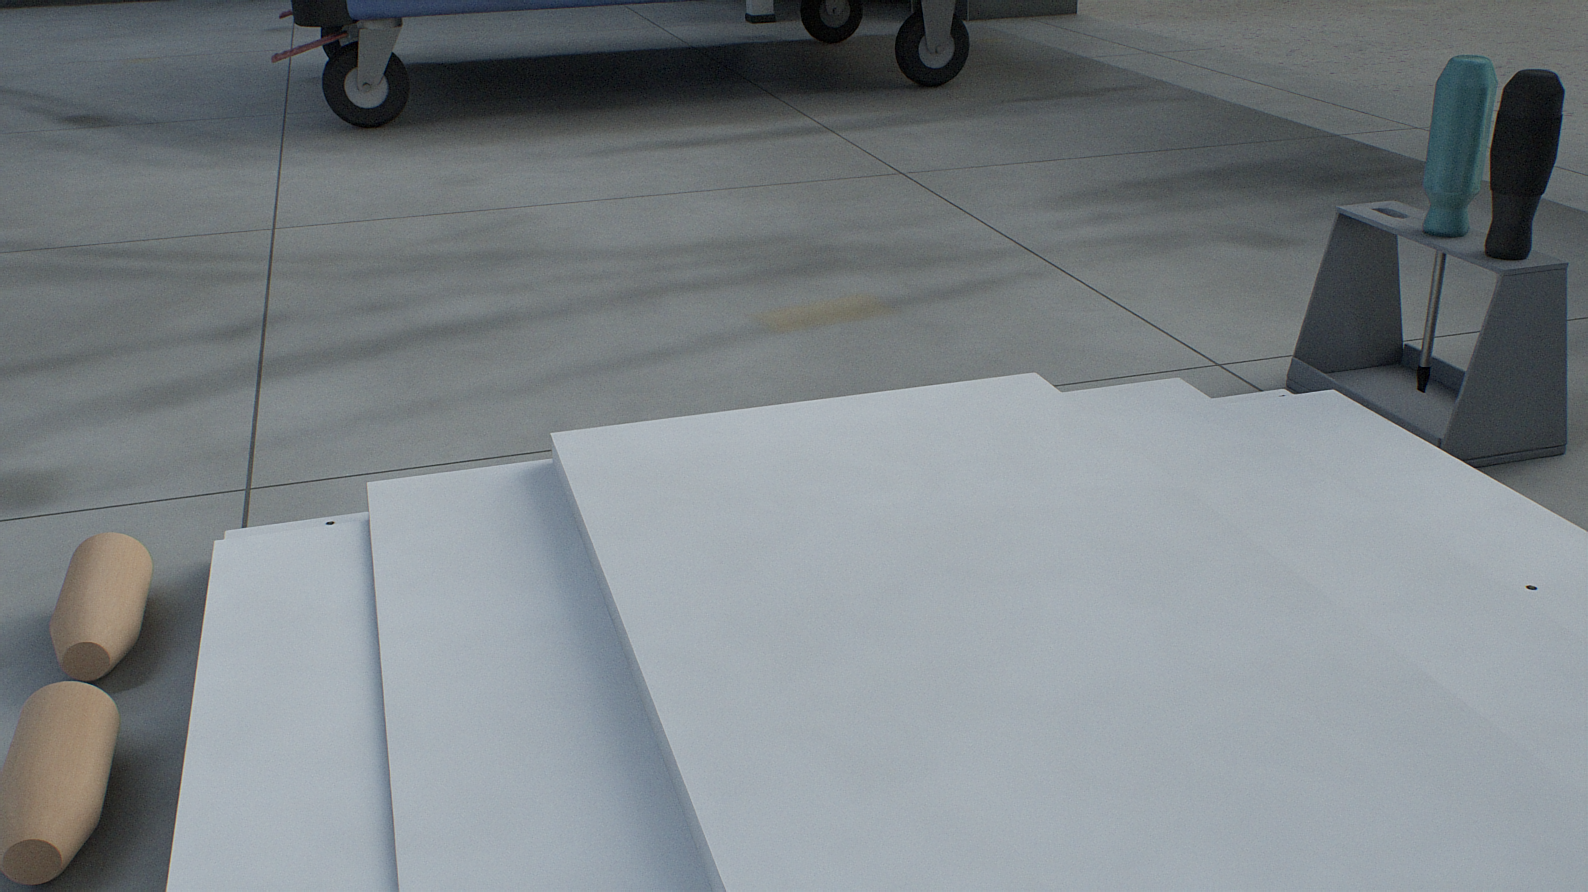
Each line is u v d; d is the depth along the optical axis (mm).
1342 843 455
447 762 532
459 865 480
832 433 761
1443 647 588
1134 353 1012
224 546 701
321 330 1096
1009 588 607
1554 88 763
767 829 467
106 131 1822
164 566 755
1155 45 2268
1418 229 860
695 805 479
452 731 550
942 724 518
